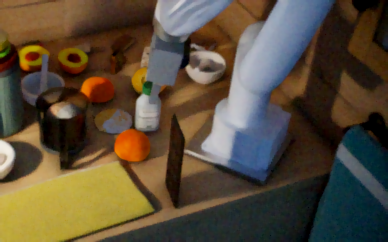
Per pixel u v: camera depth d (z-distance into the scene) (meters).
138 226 1.197
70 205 1.216
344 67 1.317
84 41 1.667
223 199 1.260
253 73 1.110
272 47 1.068
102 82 1.460
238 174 1.311
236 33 1.679
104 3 1.662
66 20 1.648
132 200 1.229
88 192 1.244
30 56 1.529
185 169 1.320
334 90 1.368
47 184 1.252
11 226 1.169
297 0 1.012
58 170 1.300
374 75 1.242
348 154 1.211
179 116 1.450
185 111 1.465
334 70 1.349
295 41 1.054
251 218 1.346
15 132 1.382
